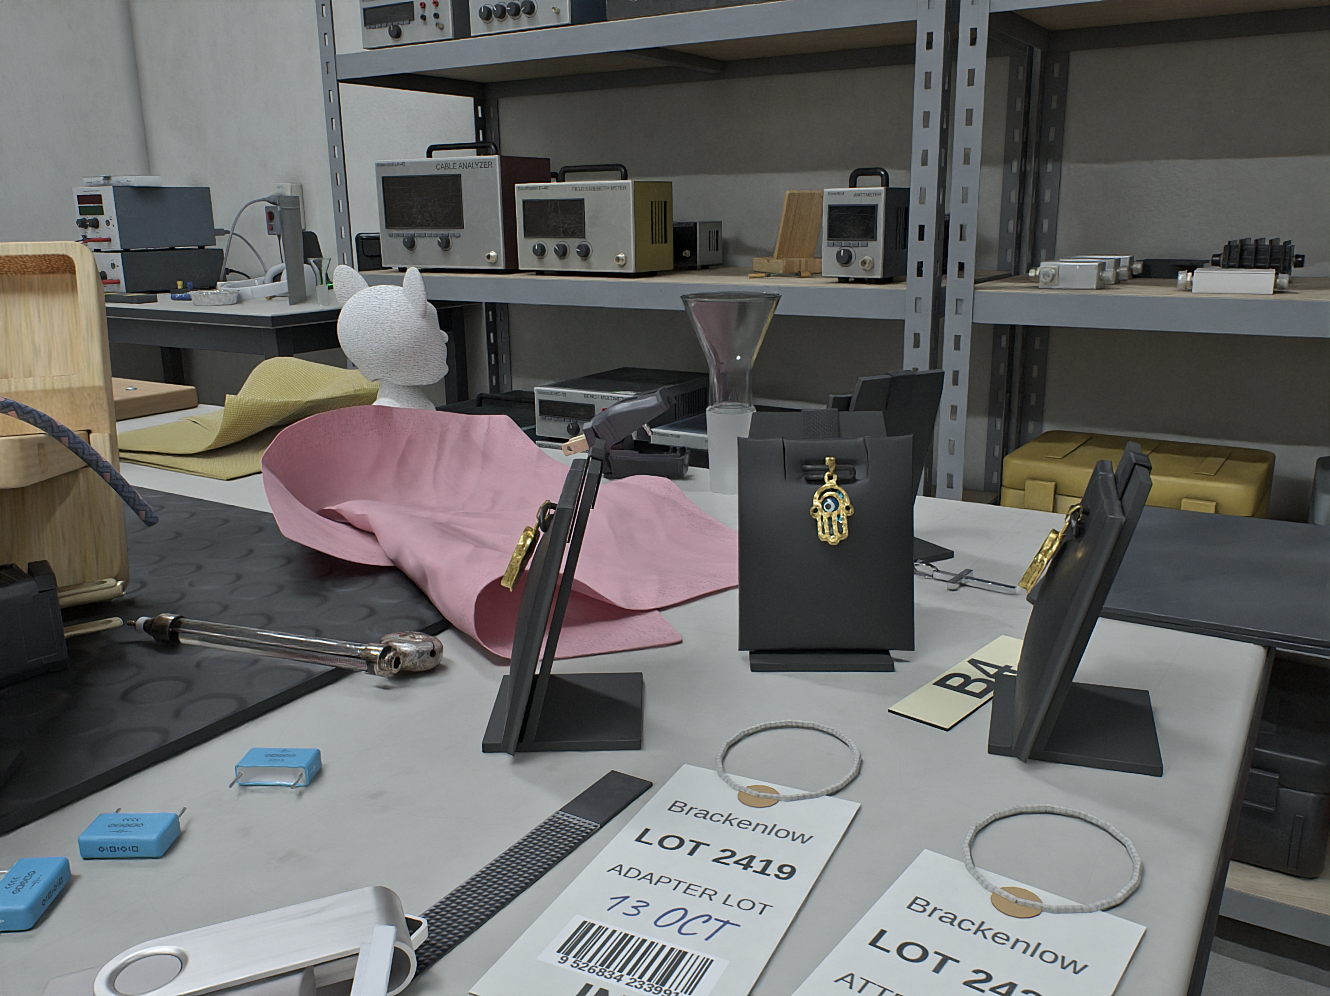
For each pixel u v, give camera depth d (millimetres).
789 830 242
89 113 2952
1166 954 202
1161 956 202
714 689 316
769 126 2100
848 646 330
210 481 570
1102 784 262
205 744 287
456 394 2585
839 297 1616
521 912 217
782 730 291
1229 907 1510
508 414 2241
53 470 300
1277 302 1321
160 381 3224
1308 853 1505
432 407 615
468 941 208
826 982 195
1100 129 1797
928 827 245
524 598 275
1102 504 257
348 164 2703
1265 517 1623
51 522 362
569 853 236
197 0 2859
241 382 3108
